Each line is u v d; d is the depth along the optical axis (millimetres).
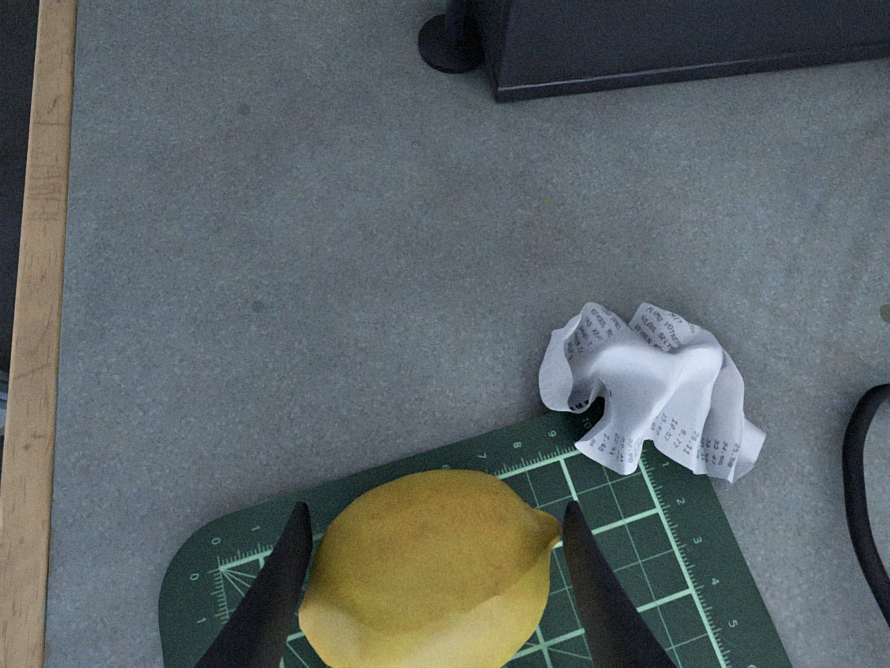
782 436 196
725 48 229
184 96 234
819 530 186
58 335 199
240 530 176
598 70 229
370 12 253
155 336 199
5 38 1382
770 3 211
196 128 229
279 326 202
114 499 181
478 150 230
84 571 174
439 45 243
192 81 236
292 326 203
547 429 190
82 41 241
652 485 185
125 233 212
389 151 229
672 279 214
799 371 204
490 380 199
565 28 205
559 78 229
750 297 213
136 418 190
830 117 243
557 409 176
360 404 194
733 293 213
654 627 172
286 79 239
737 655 170
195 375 195
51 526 178
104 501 181
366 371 198
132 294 204
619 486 185
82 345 197
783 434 196
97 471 184
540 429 190
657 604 174
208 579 171
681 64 234
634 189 227
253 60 241
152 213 215
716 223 223
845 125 242
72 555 175
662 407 171
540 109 238
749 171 232
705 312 210
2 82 1338
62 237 212
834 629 176
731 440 175
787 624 176
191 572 172
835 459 194
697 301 212
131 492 182
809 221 225
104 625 169
